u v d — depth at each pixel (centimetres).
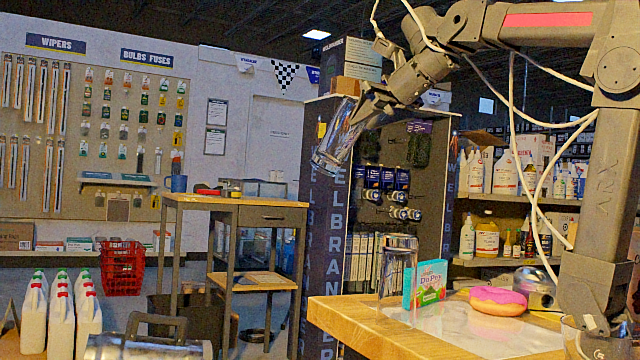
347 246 280.1
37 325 223.0
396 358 69.5
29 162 496.9
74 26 513.0
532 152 343.4
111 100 530.1
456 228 352.5
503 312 87.2
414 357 66.1
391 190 305.5
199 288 290.7
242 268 433.3
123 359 185.6
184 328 200.9
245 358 280.5
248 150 603.5
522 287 94.9
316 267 261.6
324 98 265.2
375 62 274.7
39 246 470.4
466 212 356.2
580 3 60.8
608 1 58.2
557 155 69.1
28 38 493.9
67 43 510.4
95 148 524.7
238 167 599.9
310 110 279.5
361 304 91.1
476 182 305.5
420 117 309.8
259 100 615.7
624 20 55.2
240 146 600.0
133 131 541.5
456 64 79.2
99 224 531.6
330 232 256.4
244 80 599.2
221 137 588.5
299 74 629.6
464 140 352.8
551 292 92.2
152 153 551.5
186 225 574.1
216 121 585.0
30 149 496.9
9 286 394.4
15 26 488.5
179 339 199.9
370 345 75.3
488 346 71.0
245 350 293.5
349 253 280.9
